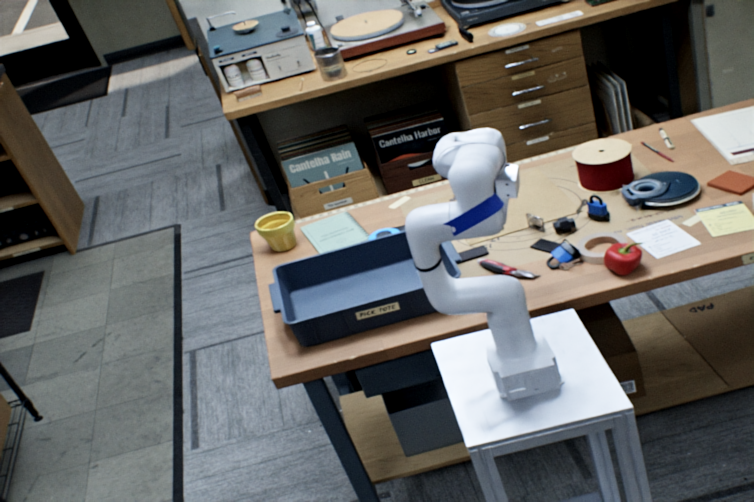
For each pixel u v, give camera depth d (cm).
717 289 338.2
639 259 218.5
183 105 627.7
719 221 230.9
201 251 448.9
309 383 226.6
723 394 293.7
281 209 403.6
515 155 404.3
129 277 442.9
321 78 379.1
